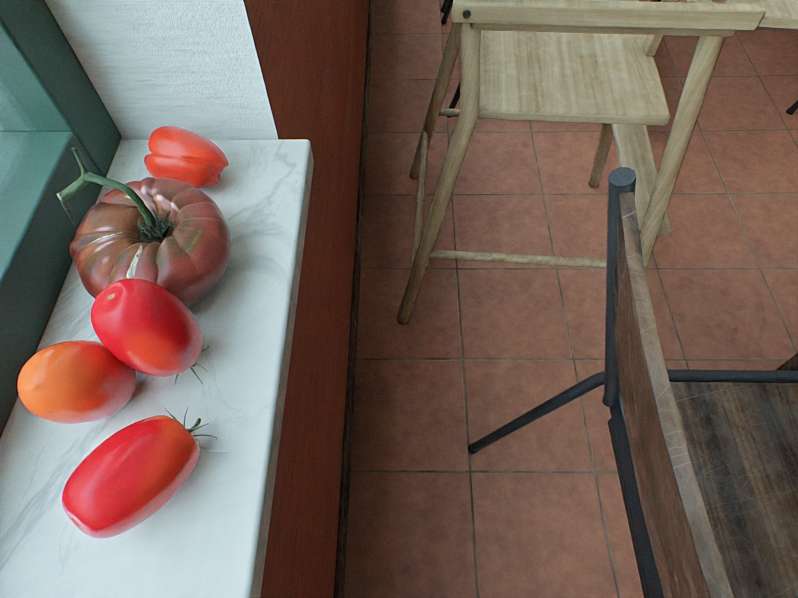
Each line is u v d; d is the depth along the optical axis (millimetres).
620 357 455
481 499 1071
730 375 726
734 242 1403
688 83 765
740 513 622
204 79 447
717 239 1408
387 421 1157
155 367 327
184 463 309
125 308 305
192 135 431
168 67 438
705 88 762
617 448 716
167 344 321
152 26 409
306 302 644
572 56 922
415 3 2002
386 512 1060
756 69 1774
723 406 690
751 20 661
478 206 1477
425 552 1022
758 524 616
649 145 1146
